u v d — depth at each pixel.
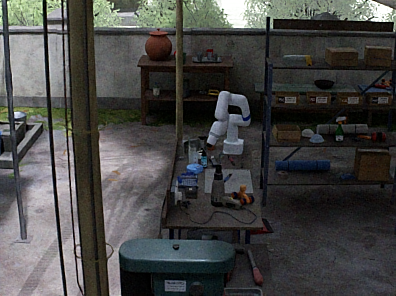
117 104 8.017
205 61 7.321
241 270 2.836
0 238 4.600
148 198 5.431
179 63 5.470
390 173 5.970
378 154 5.239
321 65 5.052
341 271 4.217
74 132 1.355
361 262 4.329
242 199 3.565
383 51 5.016
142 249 1.951
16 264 4.238
